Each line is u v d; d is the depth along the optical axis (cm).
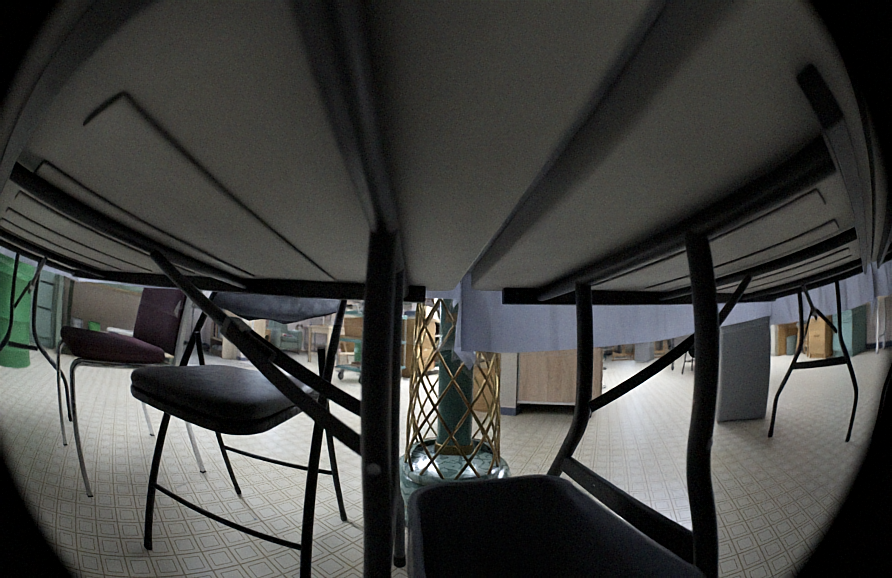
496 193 23.2
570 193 22.3
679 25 6.8
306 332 797.3
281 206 25.5
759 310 76.8
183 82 9.0
